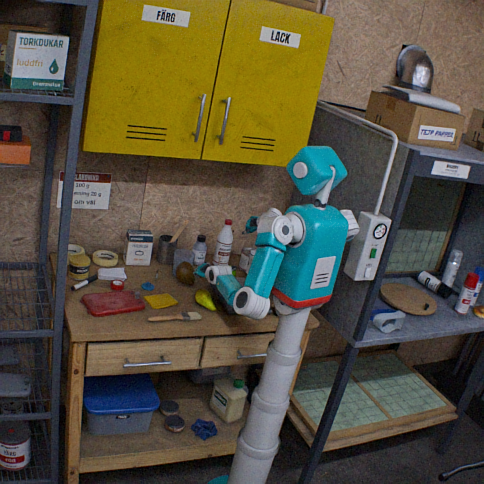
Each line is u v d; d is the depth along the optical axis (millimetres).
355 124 2154
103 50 1708
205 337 1978
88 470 2032
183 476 2432
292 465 2634
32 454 2335
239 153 2061
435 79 2649
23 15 1806
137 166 2228
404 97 1999
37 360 2365
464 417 3241
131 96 1810
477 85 2780
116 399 2134
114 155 2170
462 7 2535
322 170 1606
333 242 1686
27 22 1823
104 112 1796
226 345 2014
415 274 2875
